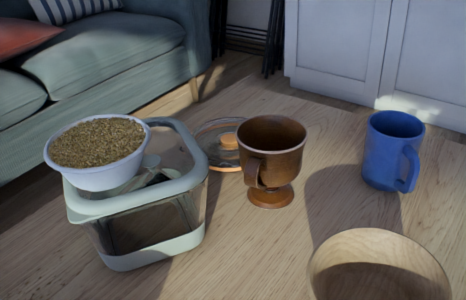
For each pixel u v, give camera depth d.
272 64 1.966
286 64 1.731
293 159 0.475
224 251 0.467
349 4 1.429
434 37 1.302
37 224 0.514
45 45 1.197
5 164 1.025
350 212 0.514
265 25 2.147
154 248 0.432
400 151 0.496
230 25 2.114
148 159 0.425
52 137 0.394
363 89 1.567
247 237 0.485
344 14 1.462
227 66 2.105
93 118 0.431
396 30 1.365
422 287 0.364
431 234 0.471
